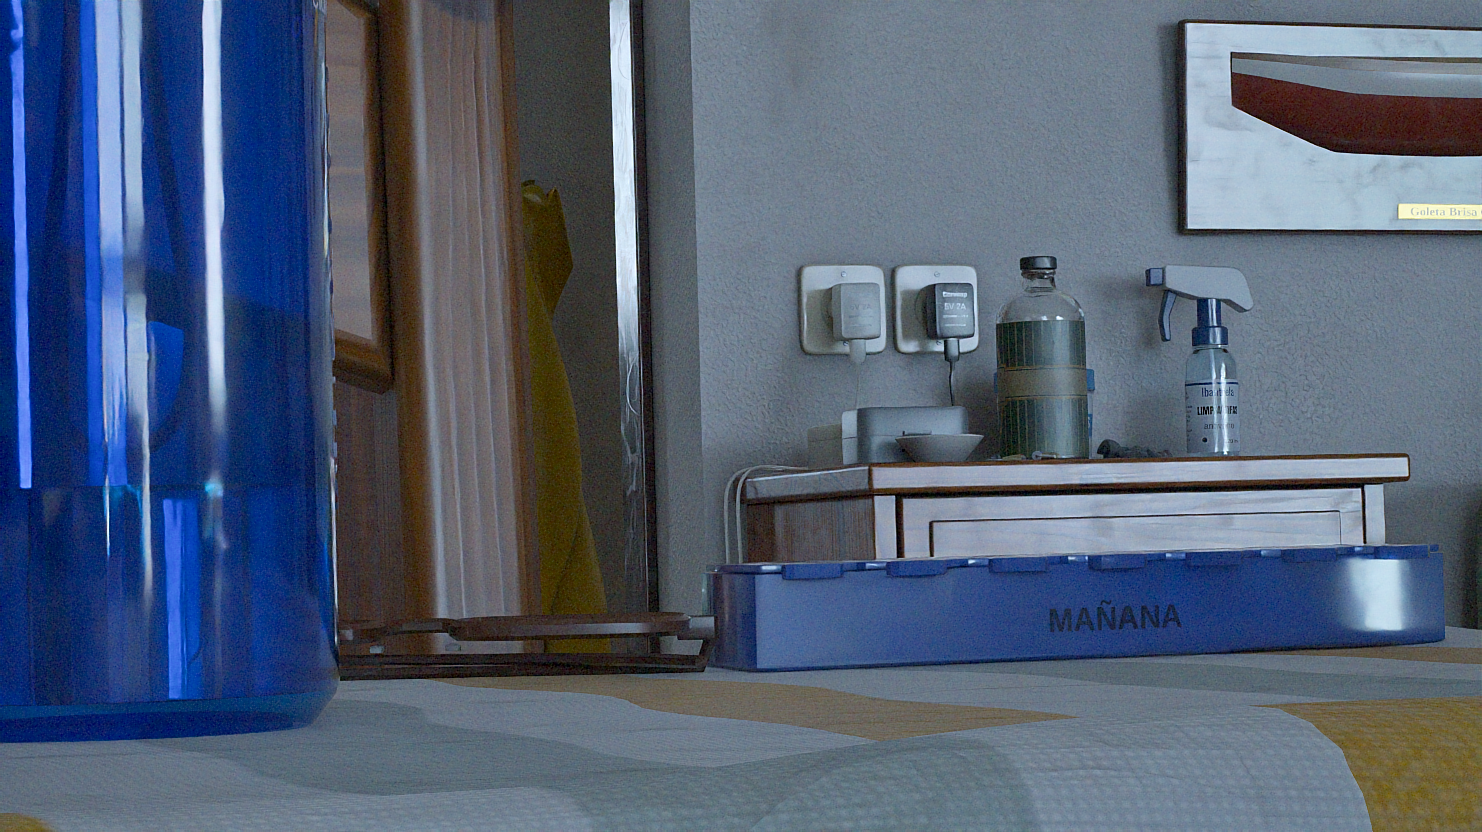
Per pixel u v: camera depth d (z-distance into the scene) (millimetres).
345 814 328
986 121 3029
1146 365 3067
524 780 392
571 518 4336
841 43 2989
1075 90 3059
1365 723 366
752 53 2962
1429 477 3153
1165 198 3082
